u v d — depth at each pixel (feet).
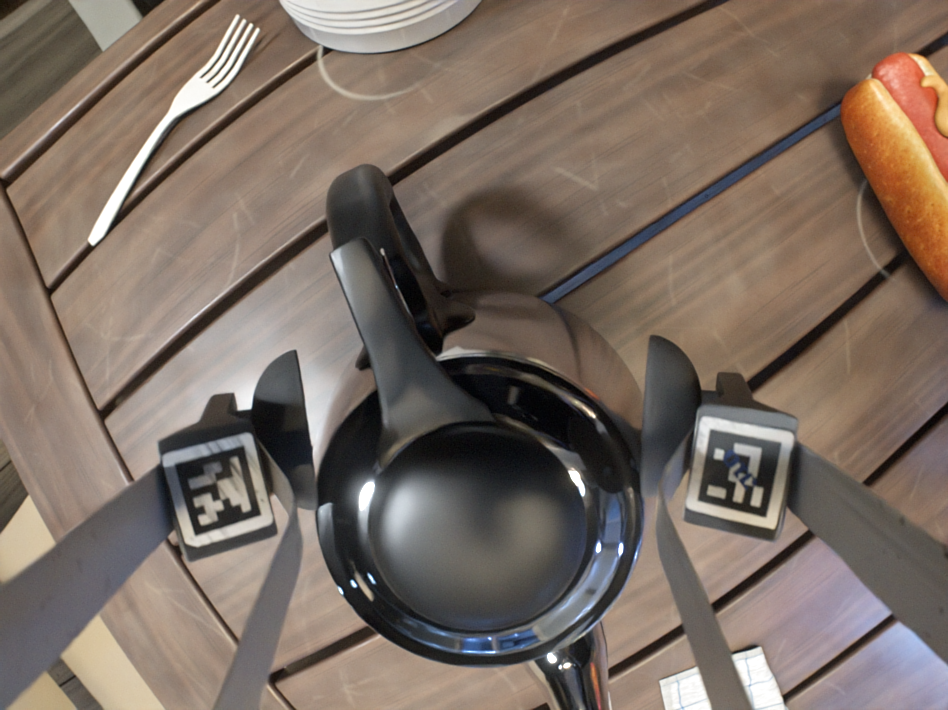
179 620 0.853
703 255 0.801
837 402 0.793
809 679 0.814
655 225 3.187
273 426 0.353
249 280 0.847
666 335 0.806
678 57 0.796
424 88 0.817
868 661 0.793
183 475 0.273
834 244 0.788
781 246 0.794
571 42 0.804
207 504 0.281
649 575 0.812
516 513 0.370
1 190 0.867
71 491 0.861
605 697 0.513
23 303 0.861
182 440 0.275
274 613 0.179
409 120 0.819
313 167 0.827
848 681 0.796
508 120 0.811
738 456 0.287
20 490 3.445
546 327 0.499
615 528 0.399
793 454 0.265
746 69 0.790
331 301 0.828
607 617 0.816
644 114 0.801
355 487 0.402
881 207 0.781
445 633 0.398
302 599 0.839
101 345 0.851
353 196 0.458
